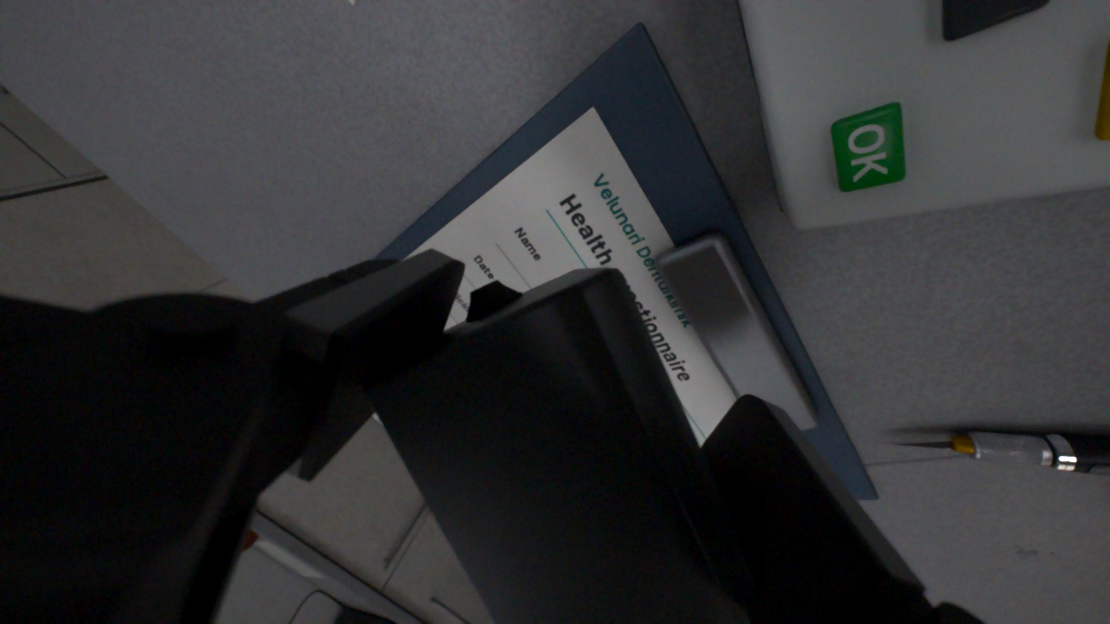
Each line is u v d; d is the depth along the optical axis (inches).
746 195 4.55
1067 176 2.40
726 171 4.47
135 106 7.25
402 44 4.87
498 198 5.57
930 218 4.07
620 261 5.50
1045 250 3.90
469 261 6.51
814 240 4.59
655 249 5.21
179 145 7.49
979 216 3.92
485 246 6.19
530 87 4.65
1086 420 4.76
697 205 4.70
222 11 5.45
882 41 2.52
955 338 4.71
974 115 2.48
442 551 50.77
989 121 2.45
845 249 4.53
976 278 4.25
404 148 5.78
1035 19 2.12
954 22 2.23
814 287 4.92
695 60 3.95
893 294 4.65
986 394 4.99
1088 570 6.12
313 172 6.70
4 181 34.89
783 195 3.57
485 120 5.09
